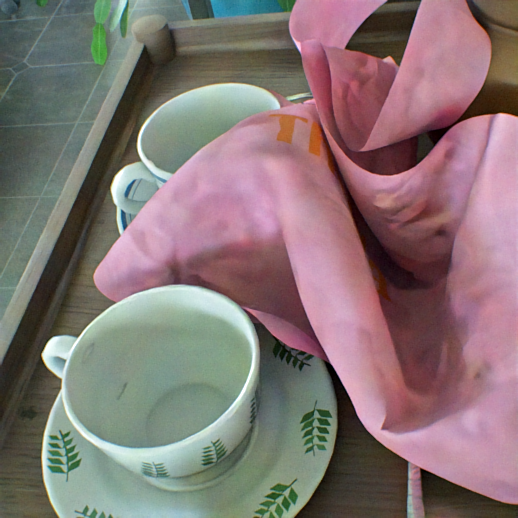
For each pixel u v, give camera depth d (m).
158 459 0.297
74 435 0.365
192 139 0.471
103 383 0.352
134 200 0.439
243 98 0.455
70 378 0.326
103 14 0.893
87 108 1.873
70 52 2.079
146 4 2.189
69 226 0.468
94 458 0.358
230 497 0.336
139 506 0.340
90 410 0.335
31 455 0.378
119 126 0.543
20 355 0.412
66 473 0.350
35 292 0.428
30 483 0.367
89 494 0.342
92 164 0.500
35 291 0.428
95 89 1.926
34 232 1.588
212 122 0.470
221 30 0.592
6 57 2.126
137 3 2.203
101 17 0.895
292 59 0.577
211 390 0.368
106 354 0.352
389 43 0.568
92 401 0.340
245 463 0.346
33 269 0.438
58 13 2.252
